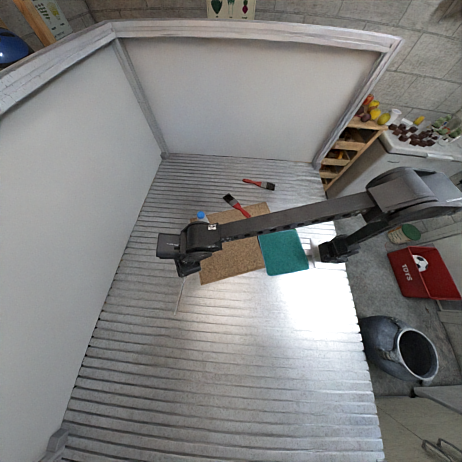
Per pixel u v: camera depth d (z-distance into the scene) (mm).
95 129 504
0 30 437
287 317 589
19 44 480
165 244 320
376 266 1483
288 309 602
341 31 449
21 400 338
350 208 231
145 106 718
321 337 559
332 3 800
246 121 788
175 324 573
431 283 1336
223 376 505
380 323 1002
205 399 476
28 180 342
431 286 1334
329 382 498
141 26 474
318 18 862
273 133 837
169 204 826
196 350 539
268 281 650
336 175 1569
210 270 664
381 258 1522
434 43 873
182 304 605
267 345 556
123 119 626
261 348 542
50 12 678
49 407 402
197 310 596
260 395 483
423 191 192
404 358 1014
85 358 517
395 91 1154
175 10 875
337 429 443
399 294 1363
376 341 953
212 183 899
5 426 303
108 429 440
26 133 328
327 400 477
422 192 192
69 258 455
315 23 883
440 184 223
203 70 605
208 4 847
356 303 1328
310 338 567
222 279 650
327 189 1839
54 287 416
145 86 669
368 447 421
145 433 435
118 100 588
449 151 1046
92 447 415
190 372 508
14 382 326
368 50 481
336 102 667
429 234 1398
